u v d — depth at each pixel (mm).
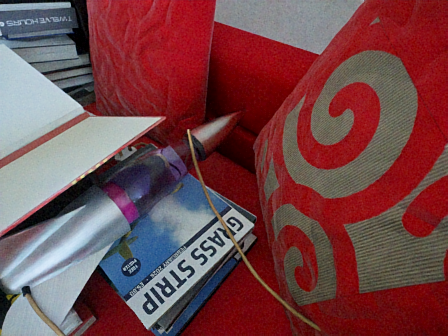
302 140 402
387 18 314
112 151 345
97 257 406
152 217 475
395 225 271
